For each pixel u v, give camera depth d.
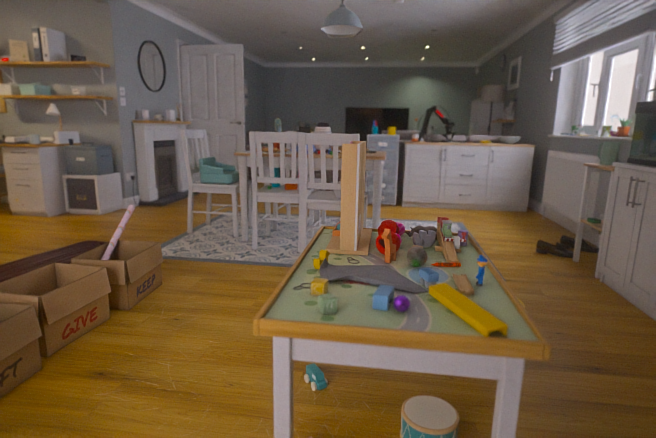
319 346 1.052
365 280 1.273
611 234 2.655
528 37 5.874
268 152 3.416
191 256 3.166
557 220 4.531
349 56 8.759
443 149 5.119
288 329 0.999
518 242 3.737
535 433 1.379
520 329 1.006
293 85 9.870
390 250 1.470
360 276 1.290
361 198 1.690
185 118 6.107
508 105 6.725
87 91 4.697
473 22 5.810
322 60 9.347
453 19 5.671
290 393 1.081
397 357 1.027
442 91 9.424
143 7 5.043
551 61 4.967
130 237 3.671
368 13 5.451
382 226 1.741
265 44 7.638
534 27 5.638
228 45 5.785
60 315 1.800
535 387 1.627
